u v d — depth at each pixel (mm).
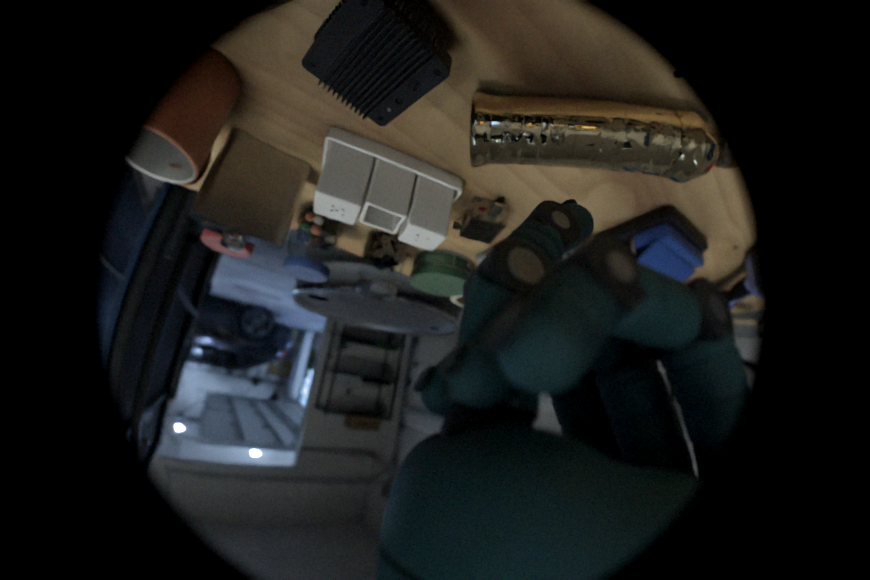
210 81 191
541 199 331
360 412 3851
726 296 387
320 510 3425
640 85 182
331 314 1276
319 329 8408
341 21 138
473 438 56
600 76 185
